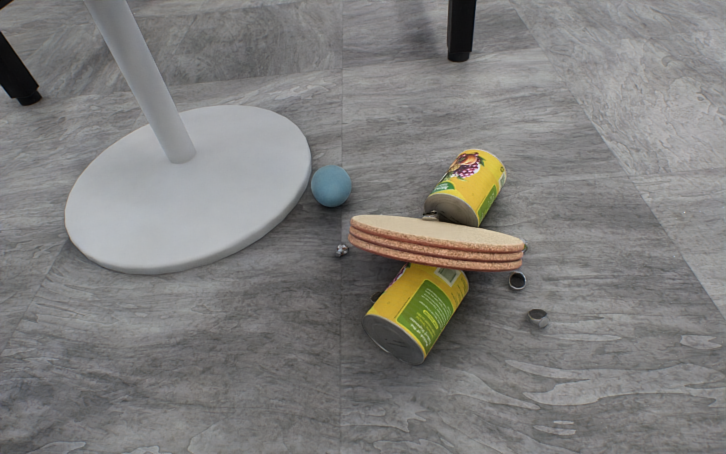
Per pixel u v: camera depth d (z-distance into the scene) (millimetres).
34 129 907
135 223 640
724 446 398
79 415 478
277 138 755
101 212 667
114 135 860
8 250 667
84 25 1290
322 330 519
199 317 549
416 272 474
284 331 524
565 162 677
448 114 795
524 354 475
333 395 465
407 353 463
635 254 549
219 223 627
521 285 534
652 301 503
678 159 657
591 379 450
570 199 623
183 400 478
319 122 819
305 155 724
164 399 481
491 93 828
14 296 603
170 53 1095
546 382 452
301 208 665
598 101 777
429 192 661
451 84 864
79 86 1021
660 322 485
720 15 947
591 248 562
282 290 565
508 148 713
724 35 888
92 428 467
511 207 624
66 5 1432
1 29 1339
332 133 791
